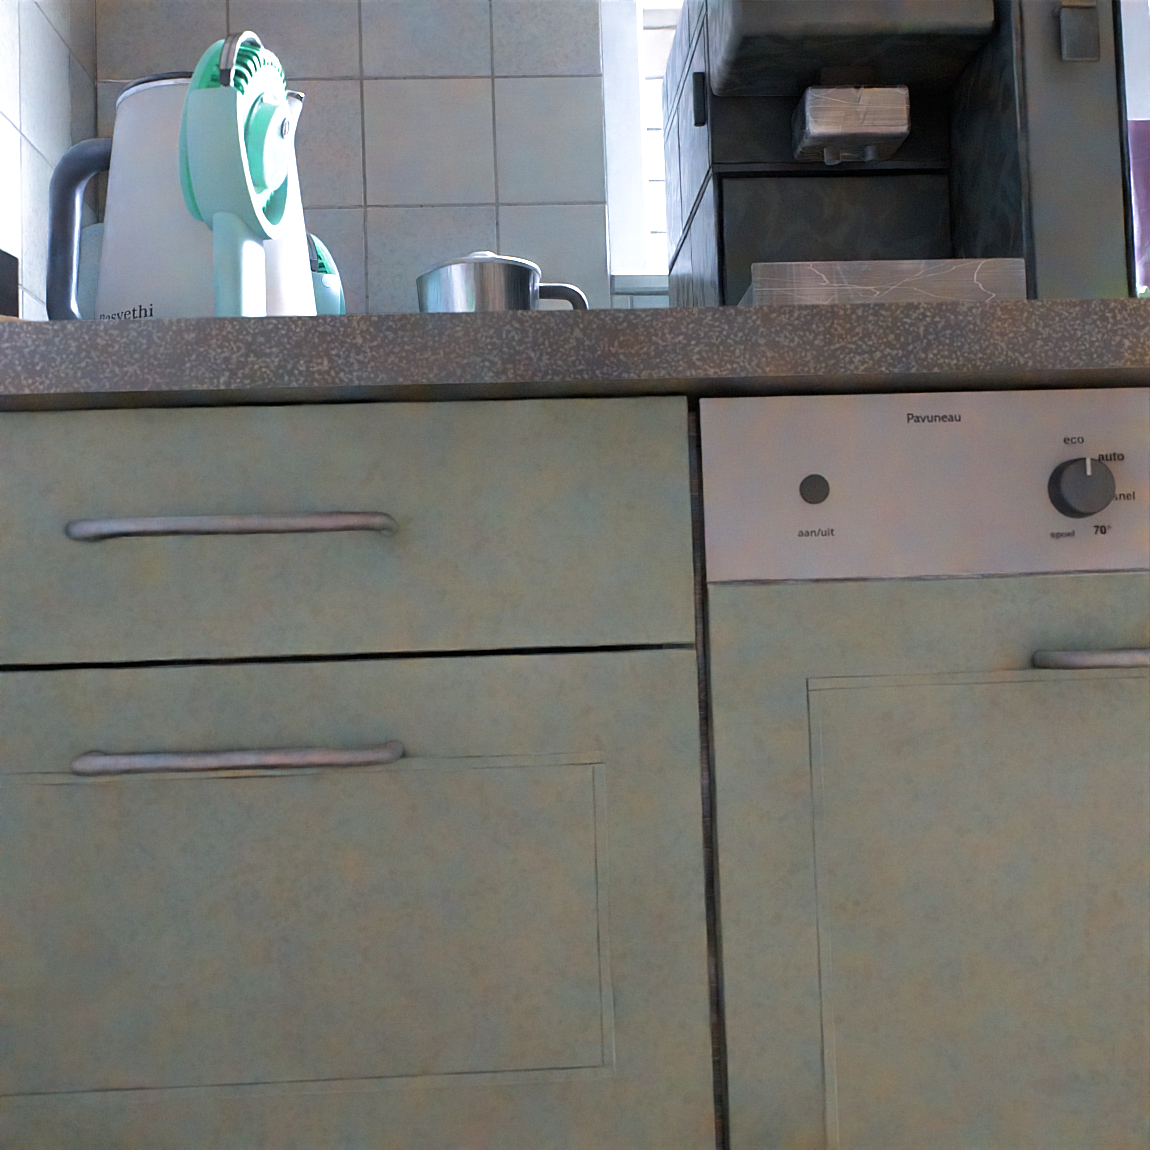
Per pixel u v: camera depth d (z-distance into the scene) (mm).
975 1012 747
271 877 733
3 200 1074
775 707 751
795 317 723
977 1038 746
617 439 755
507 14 1351
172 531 701
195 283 887
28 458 738
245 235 772
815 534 757
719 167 981
